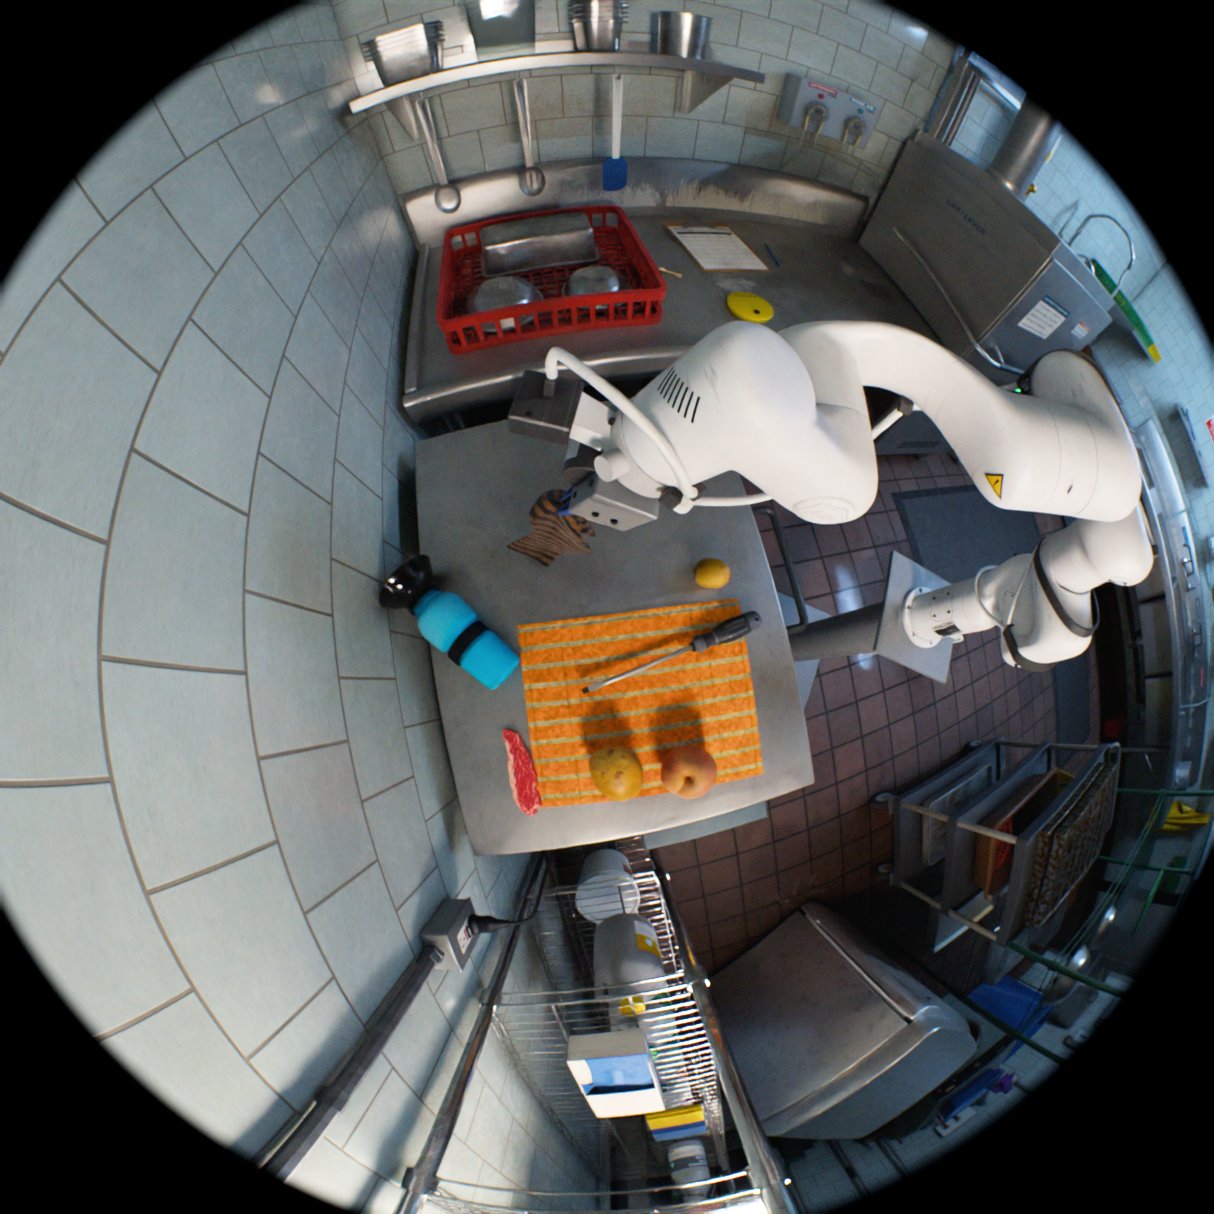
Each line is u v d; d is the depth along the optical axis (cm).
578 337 78.6
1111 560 14.6
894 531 159.0
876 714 142.8
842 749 140.4
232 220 18.1
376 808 41.9
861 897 124.8
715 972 120.4
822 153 59.6
